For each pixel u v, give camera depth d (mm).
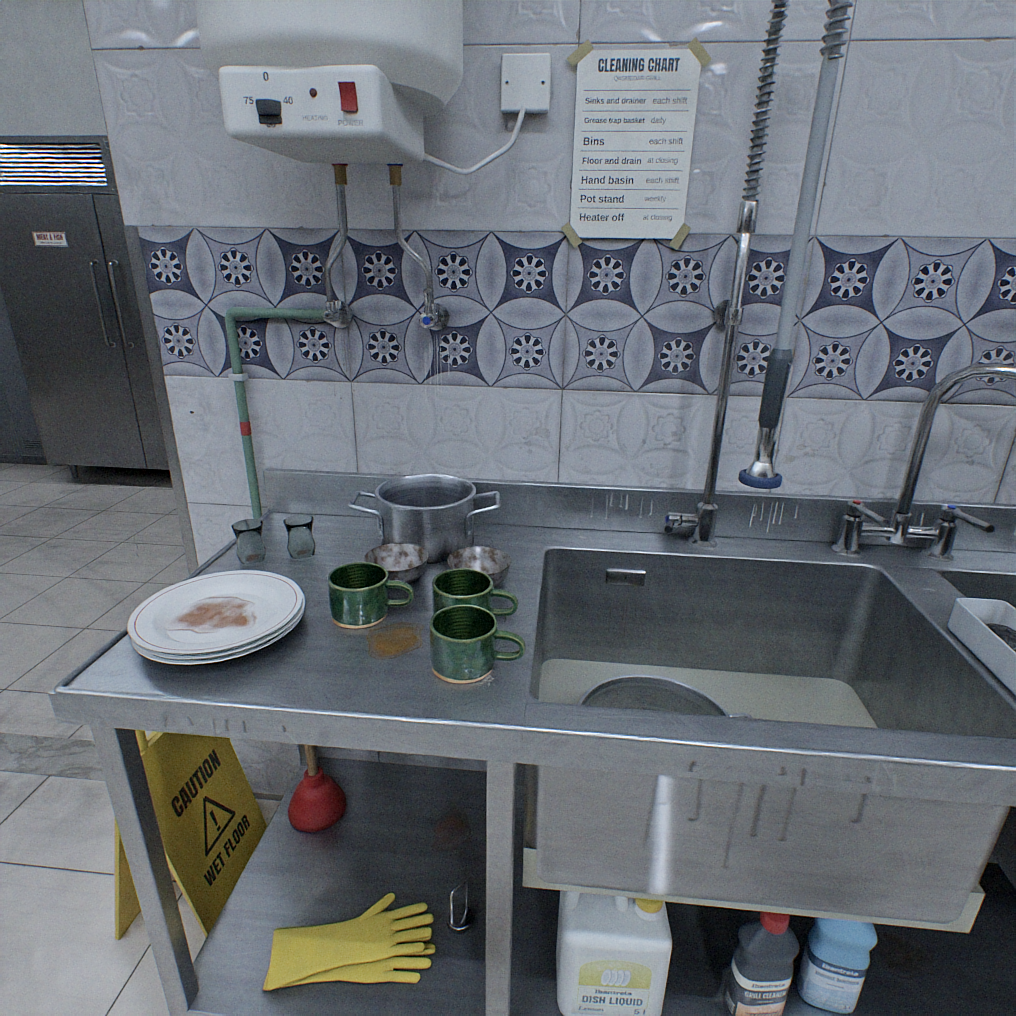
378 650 961
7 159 3521
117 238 3611
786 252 1190
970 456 1291
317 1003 1148
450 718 824
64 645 2513
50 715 2136
